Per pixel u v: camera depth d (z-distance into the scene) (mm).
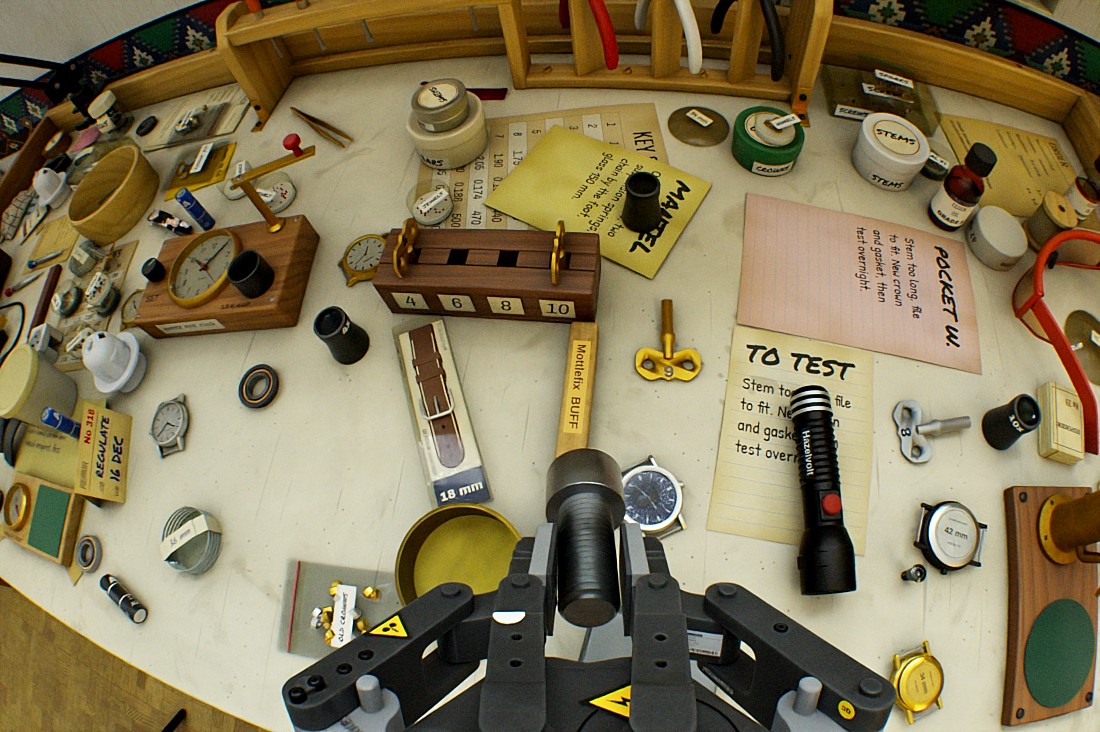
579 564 166
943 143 405
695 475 315
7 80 395
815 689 94
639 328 358
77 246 486
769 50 447
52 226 517
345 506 330
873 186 389
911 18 402
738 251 375
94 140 582
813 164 403
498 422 342
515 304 348
